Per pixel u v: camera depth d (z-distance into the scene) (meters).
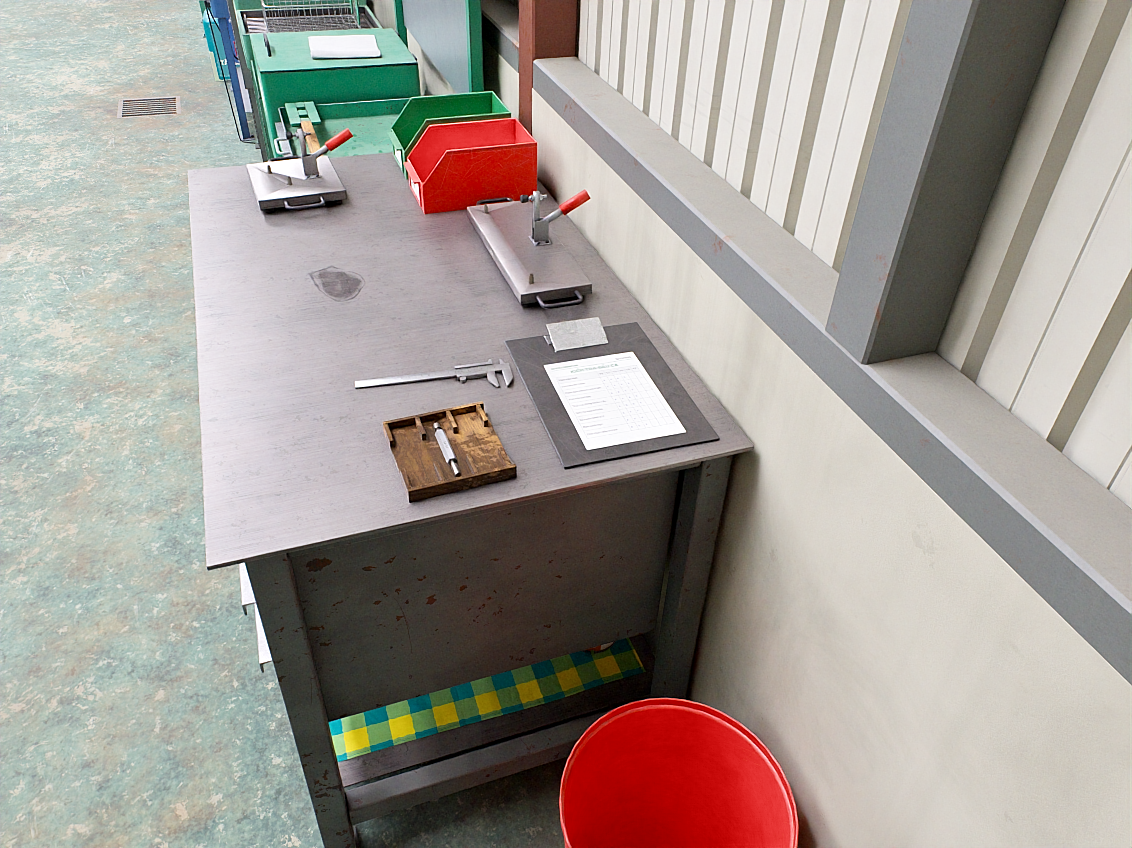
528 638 1.434
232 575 2.089
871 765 1.094
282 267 1.556
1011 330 0.885
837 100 1.073
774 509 1.202
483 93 1.972
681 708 1.344
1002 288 0.897
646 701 1.336
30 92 4.671
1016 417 0.889
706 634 1.513
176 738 1.753
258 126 3.705
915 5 0.792
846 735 1.136
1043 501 0.790
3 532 2.180
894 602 0.983
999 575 0.822
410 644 1.340
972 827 0.932
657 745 1.398
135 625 1.967
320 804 1.420
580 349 1.372
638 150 1.440
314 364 1.322
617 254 1.578
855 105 1.044
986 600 0.845
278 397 1.253
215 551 1.016
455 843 1.604
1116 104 0.739
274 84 2.468
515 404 1.259
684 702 1.339
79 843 1.590
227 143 4.237
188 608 2.008
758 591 1.295
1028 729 0.826
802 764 1.267
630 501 1.315
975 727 0.896
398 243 1.645
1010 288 0.896
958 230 0.881
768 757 1.278
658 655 1.577
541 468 1.149
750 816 1.353
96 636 1.942
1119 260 0.762
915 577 0.939
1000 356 0.905
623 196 1.502
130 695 1.827
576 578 1.383
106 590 2.044
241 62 3.534
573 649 1.497
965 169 0.836
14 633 1.943
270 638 1.153
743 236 1.199
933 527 0.896
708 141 1.398
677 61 1.440
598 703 1.645
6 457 2.398
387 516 1.069
